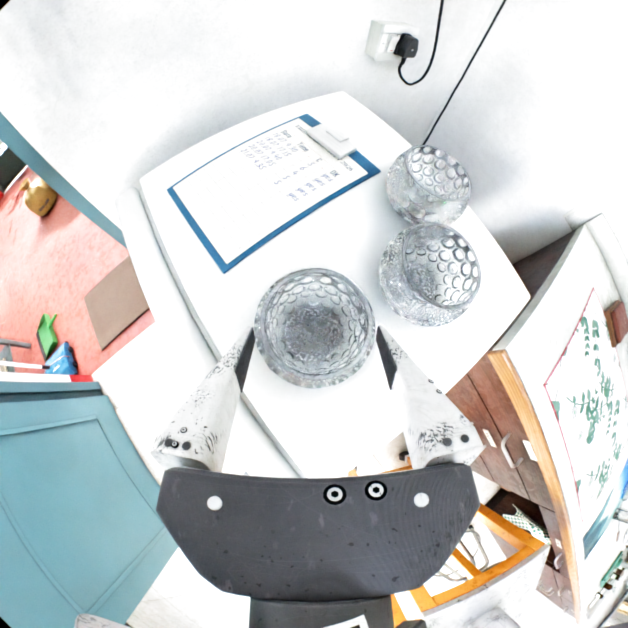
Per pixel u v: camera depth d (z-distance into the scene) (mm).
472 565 450
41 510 286
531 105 373
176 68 209
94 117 187
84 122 181
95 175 267
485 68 397
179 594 763
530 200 580
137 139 274
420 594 257
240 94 319
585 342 350
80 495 482
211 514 66
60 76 97
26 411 453
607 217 358
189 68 221
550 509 346
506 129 497
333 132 293
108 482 657
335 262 269
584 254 403
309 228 275
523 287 288
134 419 1012
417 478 79
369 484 78
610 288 398
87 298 1096
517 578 211
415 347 258
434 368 255
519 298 283
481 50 358
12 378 477
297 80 348
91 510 480
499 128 515
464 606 199
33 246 1124
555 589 350
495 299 279
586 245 412
